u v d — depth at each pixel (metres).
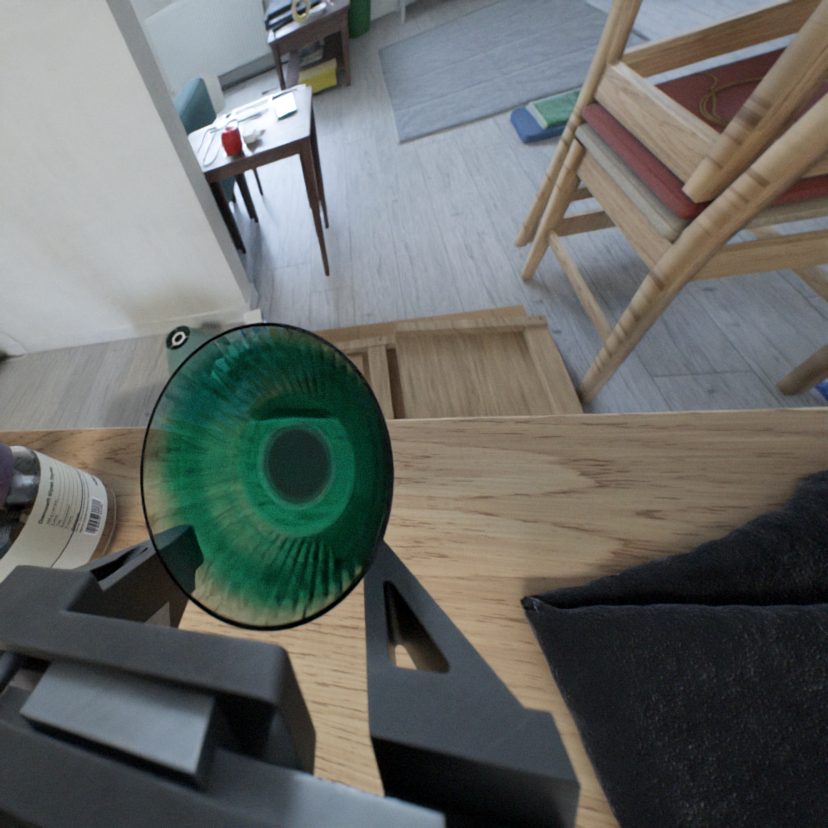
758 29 0.630
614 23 0.650
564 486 0.199
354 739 0.174
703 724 0.135
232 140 1.044
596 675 0.146
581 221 1.018
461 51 2.087
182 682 0.053
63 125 0.896
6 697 0.067
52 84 0.820
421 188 1.525
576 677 0.148
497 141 1.515
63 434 0.378
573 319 0.974
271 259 1.633
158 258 1.242
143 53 0.802
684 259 0.547
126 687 0.056
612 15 0.654
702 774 0.129
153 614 0.097
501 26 2.079
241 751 0.057
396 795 0.064
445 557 0.200
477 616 0.182
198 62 3.313
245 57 3.230
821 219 0.888
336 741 0.175
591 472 0.198
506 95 1.673
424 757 0.056
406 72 2.197
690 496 0.178
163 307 1.474
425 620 0.072
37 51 0.770
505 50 1.908
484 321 0.975
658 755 0.132
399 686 0.063
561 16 1.893
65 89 0.826
